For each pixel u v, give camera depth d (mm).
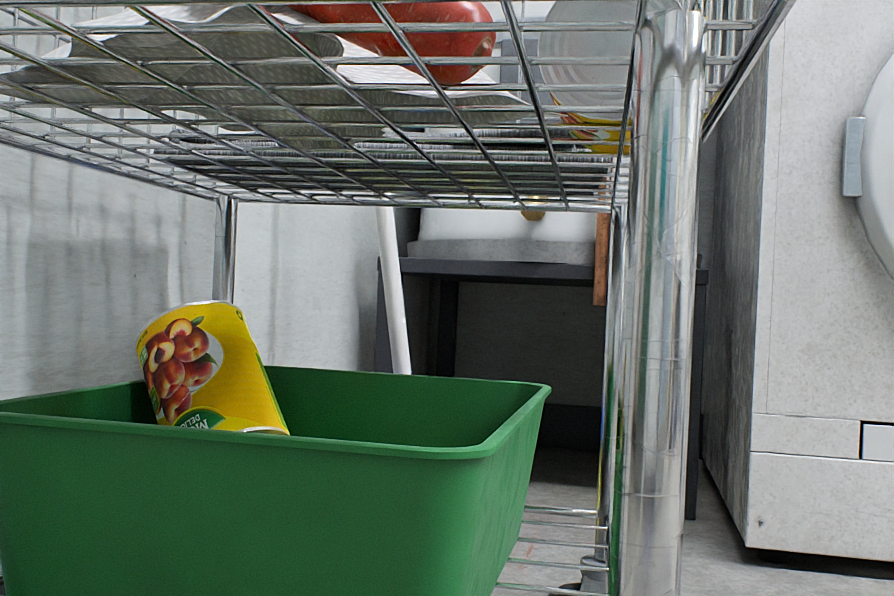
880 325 1096
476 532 411
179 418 533
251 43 480
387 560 385
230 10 352
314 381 741
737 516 1217
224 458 396
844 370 1105
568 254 1404
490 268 1432
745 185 1302
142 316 843
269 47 483
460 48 357
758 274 1127
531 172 623
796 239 1117
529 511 797
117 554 414
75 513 417
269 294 1139
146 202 841
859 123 1082
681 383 266
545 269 1413
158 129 856
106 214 778
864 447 1100
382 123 471
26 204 675
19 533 425
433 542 383
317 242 1303
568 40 446
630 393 269
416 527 381
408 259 1461
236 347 564
